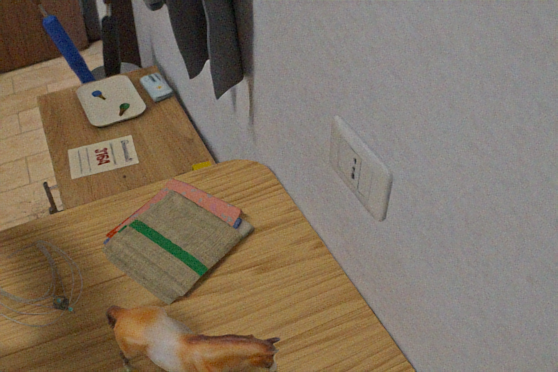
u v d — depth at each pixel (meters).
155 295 0.735
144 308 0.576
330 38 0.606
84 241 0.805
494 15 0.375
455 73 0.436
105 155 1.219
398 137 0.545
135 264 0.767
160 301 0.730
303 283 0.755
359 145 0.608
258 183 0.898
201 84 1.178
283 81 0.766
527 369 0.460
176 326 0.566
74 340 0.682
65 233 0.816
